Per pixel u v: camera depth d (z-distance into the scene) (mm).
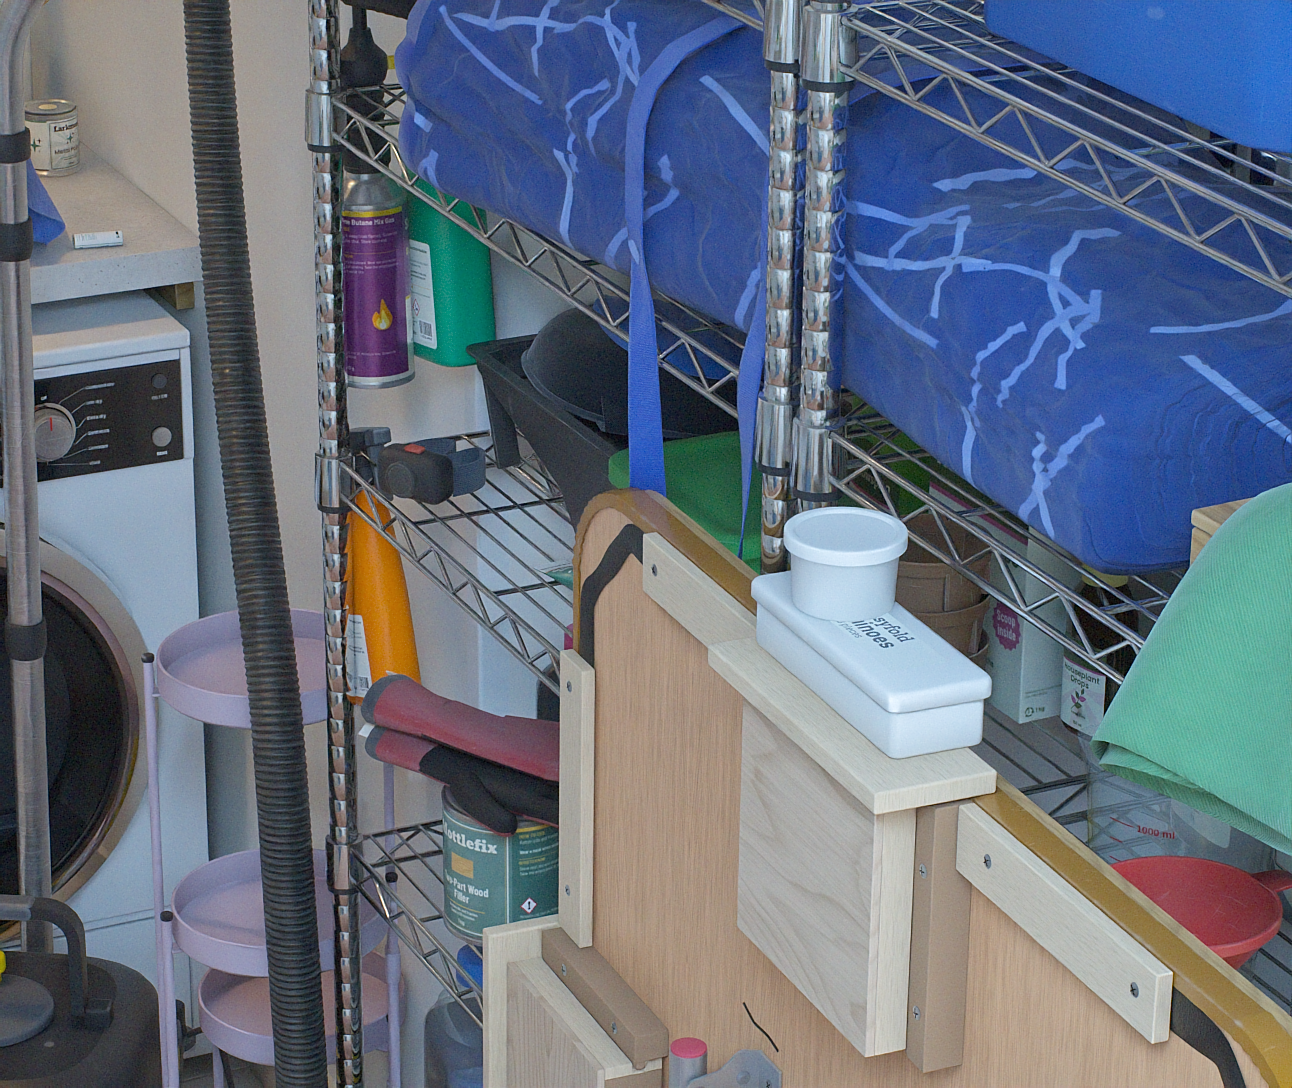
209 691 3311
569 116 2584
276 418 3736
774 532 2420
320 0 3015
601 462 2928
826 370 2332
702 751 2481
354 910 3324
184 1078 4112
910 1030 2188
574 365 2989
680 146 2476
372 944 3405
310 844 3292
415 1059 3663
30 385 3540
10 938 3930
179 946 3409
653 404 2562
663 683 2526
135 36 3951
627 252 2550
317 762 3789
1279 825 1878
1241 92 1983
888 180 2342
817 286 2312
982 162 2357
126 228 3885
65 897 3935
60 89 4226
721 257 2453
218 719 3316
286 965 3308
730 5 2553
